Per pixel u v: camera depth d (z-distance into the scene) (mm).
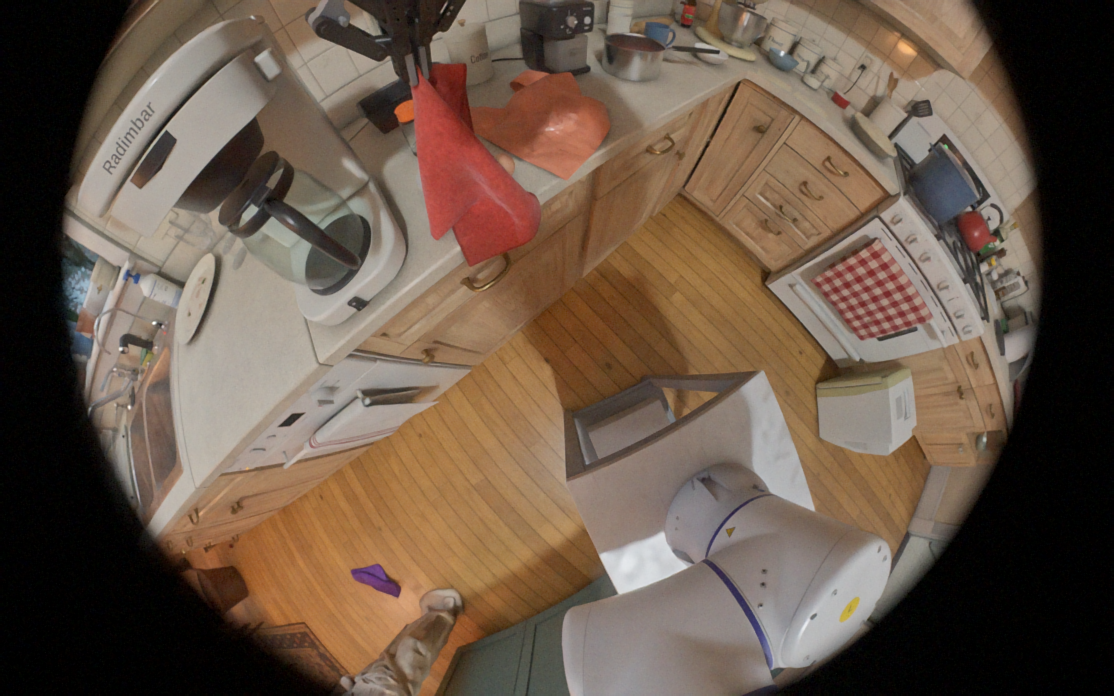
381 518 724
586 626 94
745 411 339
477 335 731
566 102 399
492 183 275
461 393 1043
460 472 874
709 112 793
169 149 51
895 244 457
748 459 298
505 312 758
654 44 534
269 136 189
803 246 899
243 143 115
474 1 518
